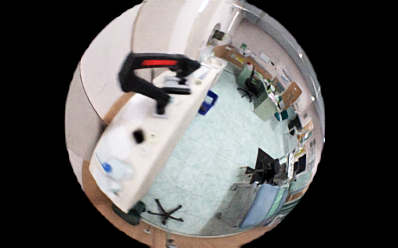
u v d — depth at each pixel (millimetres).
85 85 132
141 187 410
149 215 735
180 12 261
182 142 1520
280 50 1567
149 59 214
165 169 1248
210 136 1703
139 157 405
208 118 1875
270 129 2401
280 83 4518
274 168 1109
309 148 1228
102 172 258
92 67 122
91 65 104
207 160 1483
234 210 1063
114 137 393
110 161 208
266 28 783
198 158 1463
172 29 432
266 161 1772
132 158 389
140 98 561
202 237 539
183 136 1572
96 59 117
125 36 190
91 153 280
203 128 1743
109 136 379
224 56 3739
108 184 164
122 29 117
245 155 1706
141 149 424
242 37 2415
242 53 3124
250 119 2250
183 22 445
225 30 1386
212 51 1831
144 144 445
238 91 2704
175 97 639
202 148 1560
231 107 2224
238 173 1486
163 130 512
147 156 422
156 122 521
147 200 899
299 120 2272
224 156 1588
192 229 731
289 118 3358
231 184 1354
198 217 926
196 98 684
